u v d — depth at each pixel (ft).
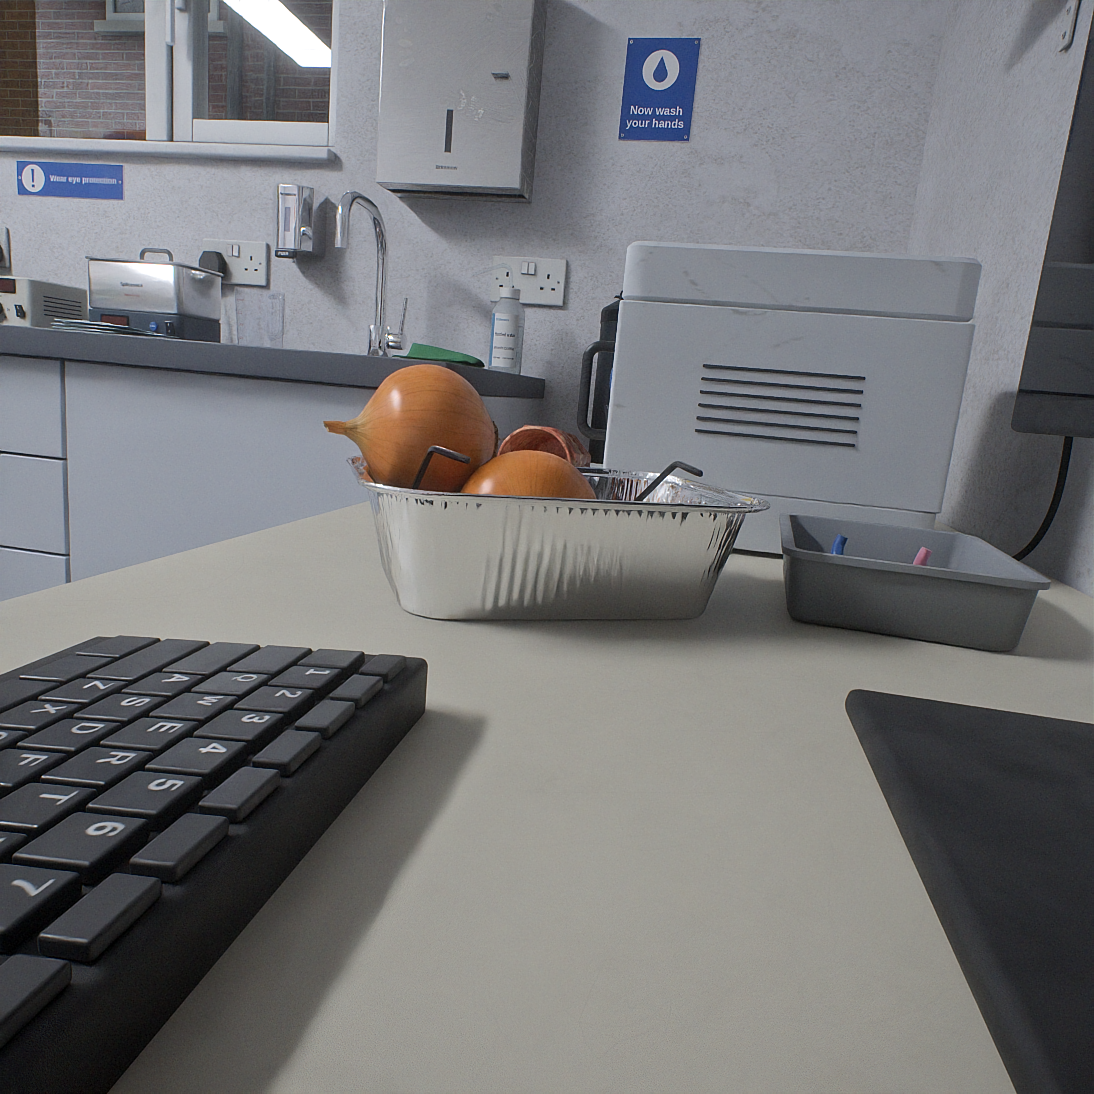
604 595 1.331
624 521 1.282
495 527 1.225
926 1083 0.460
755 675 1.144
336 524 2.009
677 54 4.588
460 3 4.453
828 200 4.565
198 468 3.550
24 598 1.198
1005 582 1.319
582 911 0.586
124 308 4.611
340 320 5.279
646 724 0.936
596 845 0.674
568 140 4.796
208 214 5.339
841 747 0.920
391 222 5.098
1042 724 0.940
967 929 0.551
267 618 1.206
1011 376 2.694
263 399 3.429
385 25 4.556
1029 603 1.335
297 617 1.224
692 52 4.570
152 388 3.528
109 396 3.579
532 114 4.661
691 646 1.255
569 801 0.743
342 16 4.941
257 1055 0.439
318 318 5.307
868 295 1.911
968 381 3.141
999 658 1.342
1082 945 0.536
